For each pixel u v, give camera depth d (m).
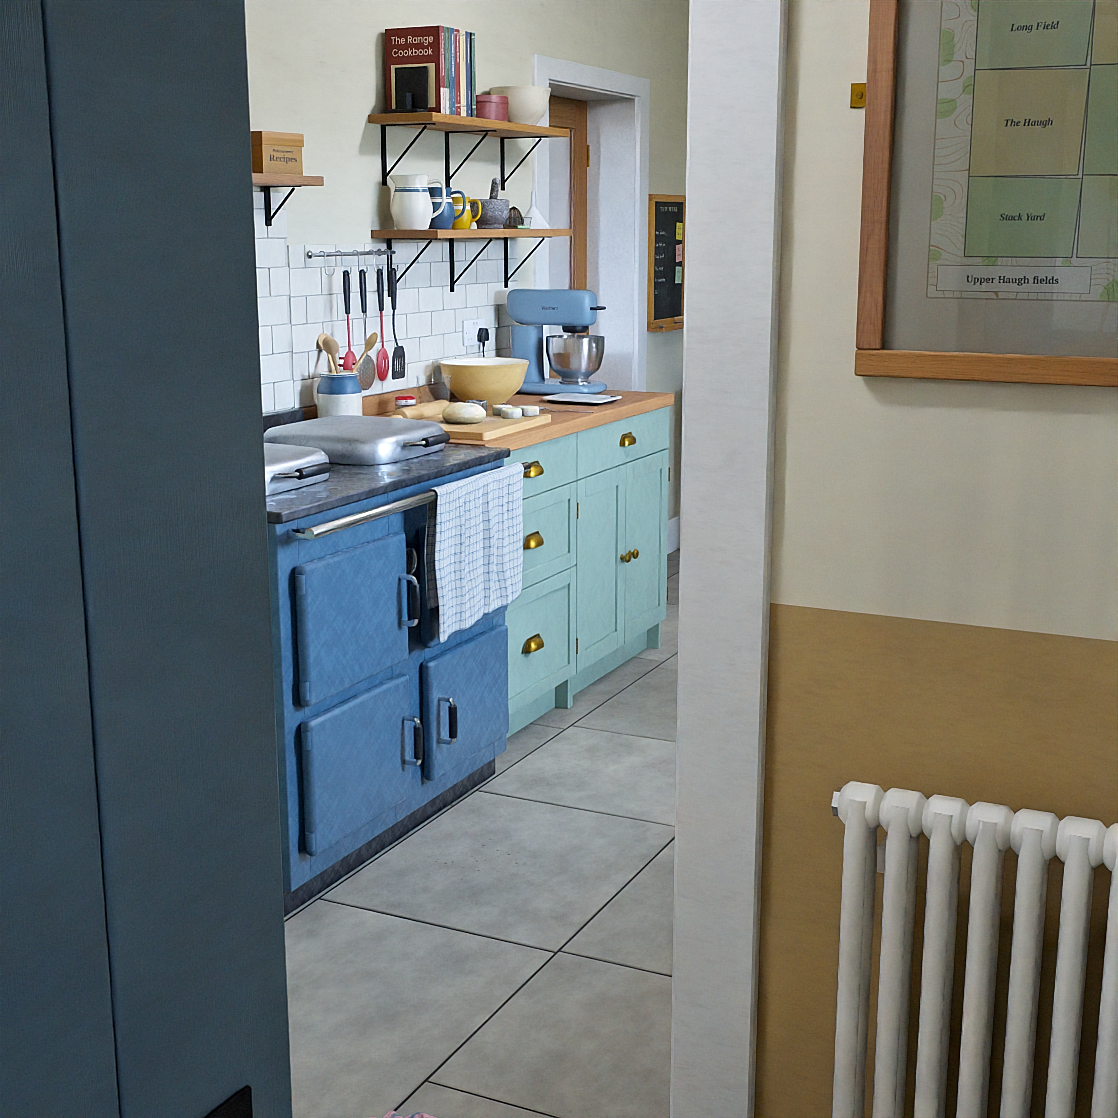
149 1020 0.688
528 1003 2.926
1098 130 1.448
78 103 0.596
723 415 1.660
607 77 5.846
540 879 3.481
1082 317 1.487
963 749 1.634
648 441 5.037
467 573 3.648
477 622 3.830
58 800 0.624
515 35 5.185
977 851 1.546
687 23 6.576
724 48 1.580
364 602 3.340
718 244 1.624
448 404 4.494
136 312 0.636
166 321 0.652
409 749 3.580
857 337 1.577
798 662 1.697
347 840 3.434
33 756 0.610
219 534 0.697
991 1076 1.693
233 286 0.689
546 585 4.428
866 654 1.661
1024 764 1.608
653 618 5.231
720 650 1.716
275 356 4.110
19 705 0.600
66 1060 0.644
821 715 1.698
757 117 1.579
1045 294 1.498
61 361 0.602
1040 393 1.527
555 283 6.173
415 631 3.621
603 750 4.333
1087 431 1.514
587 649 4.742
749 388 1.641
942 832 1.559
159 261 0.645
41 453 0.597
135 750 0.662
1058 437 1.528
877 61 1.514
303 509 3.125
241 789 0.731
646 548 5.134
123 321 0.630
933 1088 1.615
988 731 1.618
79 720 0.630
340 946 3.158
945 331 1.547
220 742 0.713
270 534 3.085
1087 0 1.430
